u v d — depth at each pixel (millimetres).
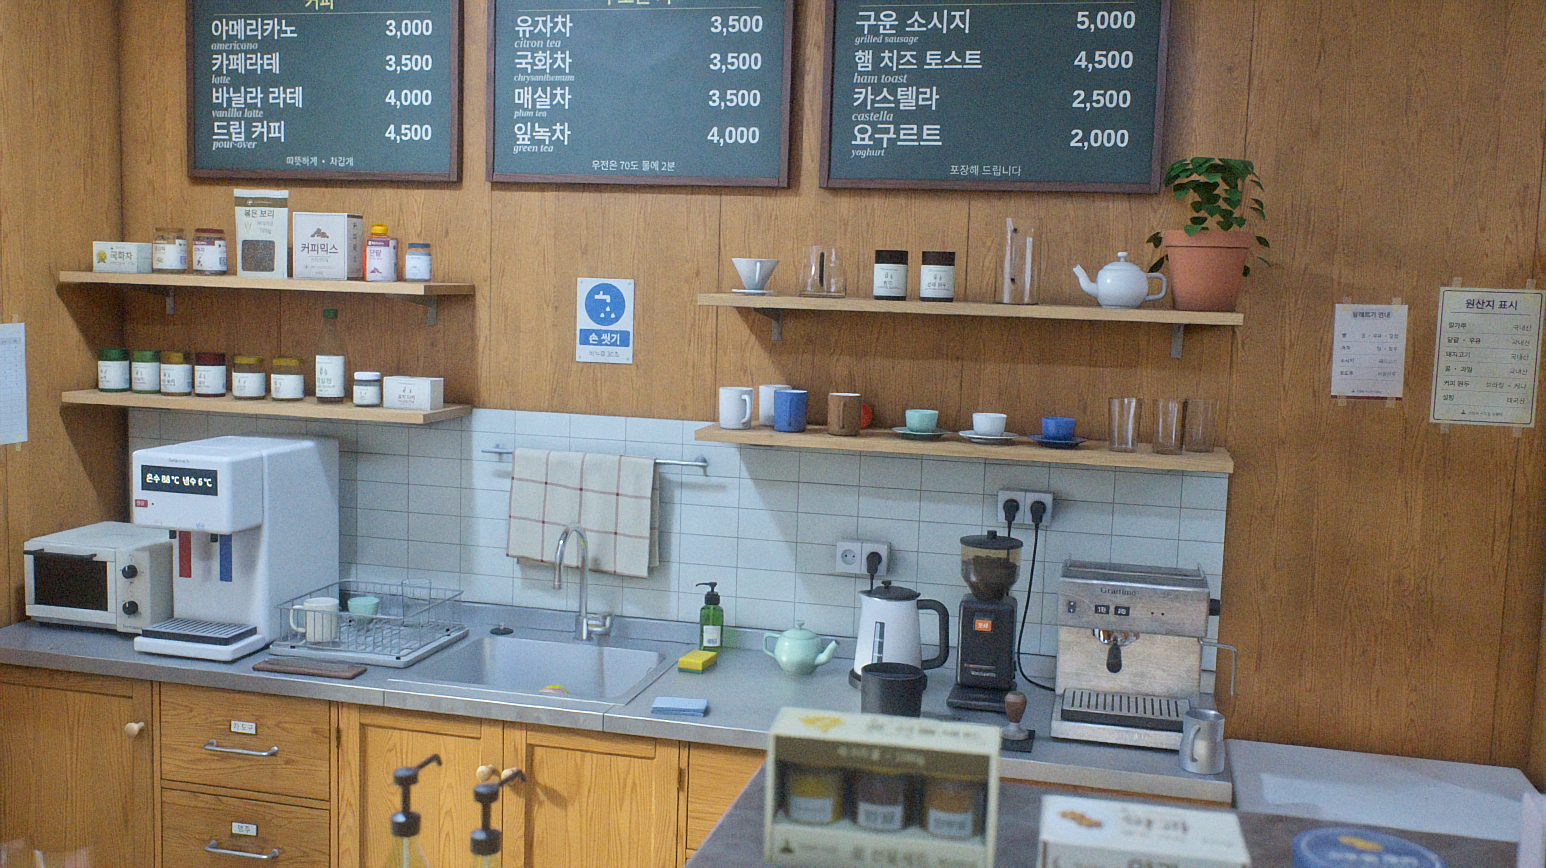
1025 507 3356
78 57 3740
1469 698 3210
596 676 3559
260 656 3382
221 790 3313
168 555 3534
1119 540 3353
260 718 3269
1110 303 3103
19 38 3540
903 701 2974
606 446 3641
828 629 3545
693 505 3600
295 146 3758
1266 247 3224
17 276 3578
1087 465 3354
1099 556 3367
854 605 3523
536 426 3683
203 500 3278
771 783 1593
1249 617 3309
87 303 3824
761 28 3429
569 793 3108
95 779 3406
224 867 3331
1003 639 3193
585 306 3628
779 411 3305
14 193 3552
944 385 3430
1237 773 3022
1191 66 3226
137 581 3478
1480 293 3125
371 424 3797
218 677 3255
